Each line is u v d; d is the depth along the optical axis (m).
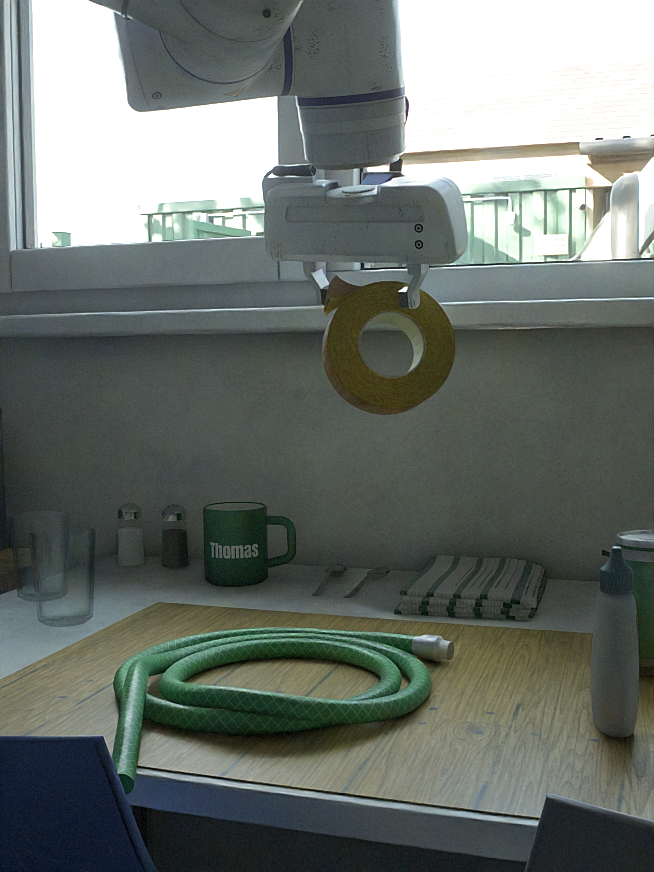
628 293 1.249
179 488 1.463
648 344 1.243
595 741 0.749
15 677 0.916
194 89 0.856
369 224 0.950
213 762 0.721
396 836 0.648
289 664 0.949
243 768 0.710
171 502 1.469
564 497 1.291
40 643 1.032
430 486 1.345
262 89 0.879
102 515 1.508
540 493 1.300
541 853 0.495
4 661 0.971
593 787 0.669
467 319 1.220
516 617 1.097
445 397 1.329
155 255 1.425
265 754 0.734
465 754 0.729
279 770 0.705
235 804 0.683
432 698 0.850
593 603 1.168
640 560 0.882
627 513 1.267
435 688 0.875
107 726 0.793
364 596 1.218
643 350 1.246
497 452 1.313
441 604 1.117
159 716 0.788
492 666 0.934
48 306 1.512
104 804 0.580
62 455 1.521
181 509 1.376
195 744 0.755
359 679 0.902
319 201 0.964
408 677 0.899
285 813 0.671
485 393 1.312
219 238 1.394
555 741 0.751
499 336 1.300
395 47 0.886
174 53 0.801
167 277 1.421
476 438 1.321
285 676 0.913
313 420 1.390
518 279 1.290
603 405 1.266
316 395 1.386
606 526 1.277
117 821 0.581
